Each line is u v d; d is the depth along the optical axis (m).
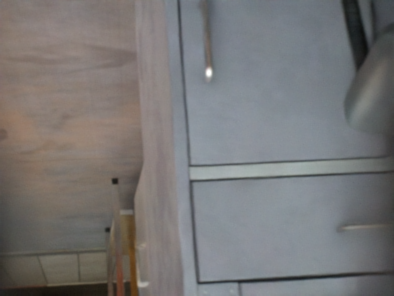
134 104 3.749
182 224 1.515
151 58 1.902
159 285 1.941
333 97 1.587
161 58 1.694
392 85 0.060
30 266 8.538
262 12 1.609
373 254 0.071
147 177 2.140
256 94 1.576
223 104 1.567
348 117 1.282
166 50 1.600
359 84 1.173
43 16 2.795
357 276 1.523
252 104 1.571
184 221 1.516
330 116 1.579
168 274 1.735
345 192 1.551
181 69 1.571
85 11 2.779
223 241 1.515
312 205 1.541
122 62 3.246
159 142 1.804
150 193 2.074
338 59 1.603
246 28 1.600
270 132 1.564
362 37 1.346
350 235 1.536
